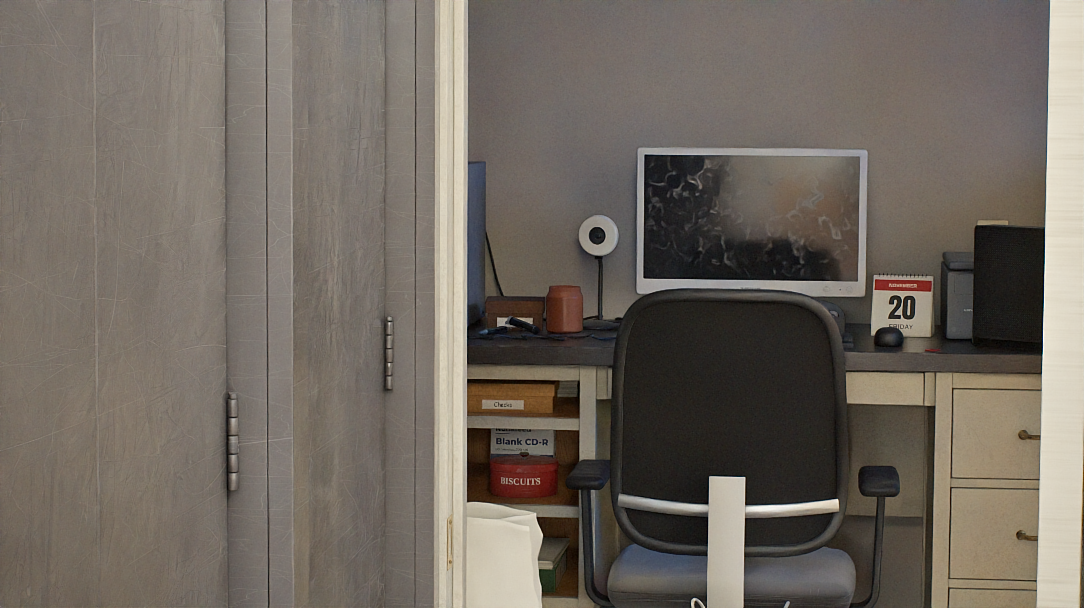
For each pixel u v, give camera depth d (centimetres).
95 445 166.8
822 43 567.6
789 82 569.3
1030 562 505.0
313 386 236.3
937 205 567.5
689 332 461.0
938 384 504.3
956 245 567.8
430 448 273.9
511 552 319.4
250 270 202.0
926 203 567.8
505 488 526.5
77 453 162.9
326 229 241.1
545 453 551.1
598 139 575.6
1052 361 197.0
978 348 510.1
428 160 271.3
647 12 571.8
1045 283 196.7
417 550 275.1
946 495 506.0
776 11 568.3
